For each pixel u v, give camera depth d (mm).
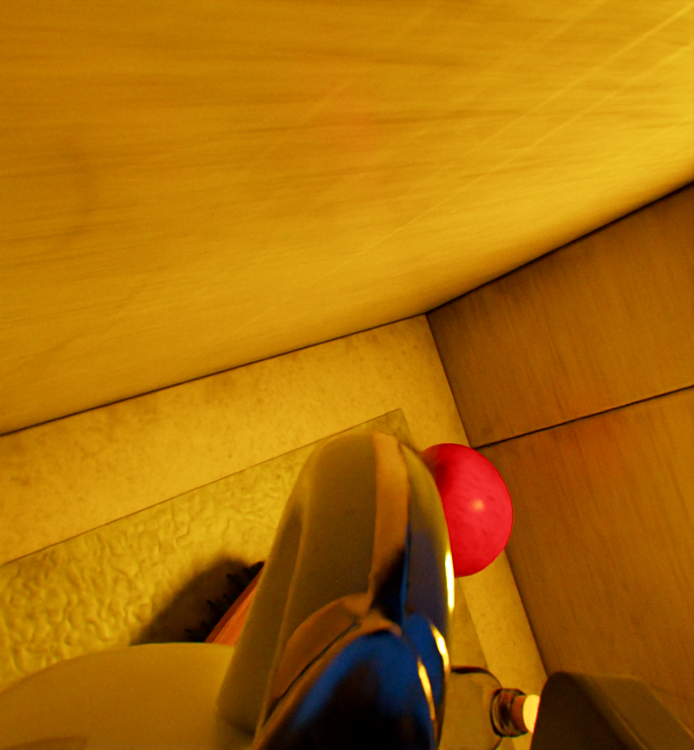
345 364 485
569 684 66
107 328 227
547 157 225
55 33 83
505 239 349
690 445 425
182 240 172
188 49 96
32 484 355
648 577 459
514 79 151
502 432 514
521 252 416
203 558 395
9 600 336
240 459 423
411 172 187
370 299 375
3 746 67
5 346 203
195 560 392
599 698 63
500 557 526
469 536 432
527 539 516
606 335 447
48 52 86
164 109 109
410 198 212
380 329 510
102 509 371
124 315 220
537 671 522
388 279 335
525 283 479
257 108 121
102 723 69
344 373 482
